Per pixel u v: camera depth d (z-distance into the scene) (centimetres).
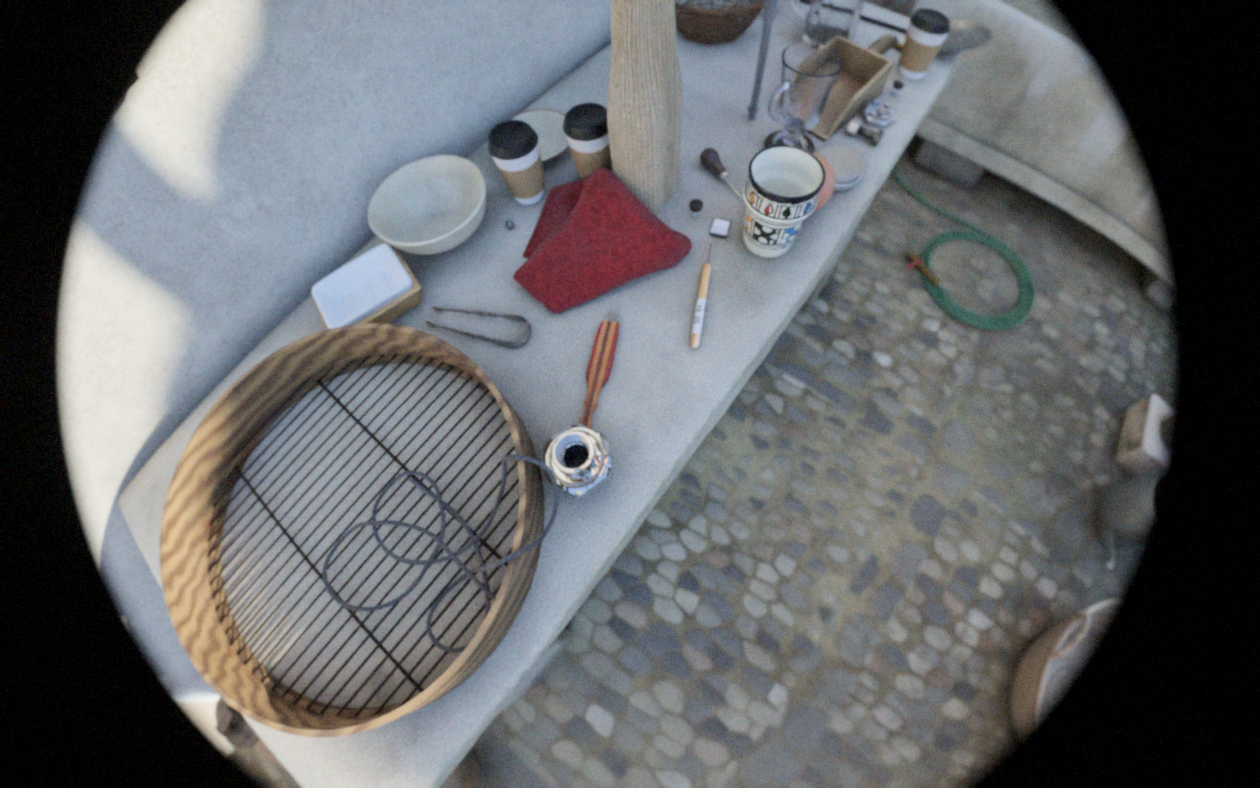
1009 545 114.0
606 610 116.3
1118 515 103.7
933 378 135.8
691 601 115.8
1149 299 140.9
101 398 48.5
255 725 41.7
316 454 54.6
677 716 104.8
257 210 55.1
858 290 150.6
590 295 59.3
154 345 52.0
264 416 55.7
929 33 67.6
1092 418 125.8
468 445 52.1
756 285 60.3
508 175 63.0
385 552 47.2
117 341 47.7
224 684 37.8
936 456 126.0
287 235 60.1
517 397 56.0
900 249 156.4
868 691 103.3
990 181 167.4
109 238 41.9
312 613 46.8
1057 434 125.1
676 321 58.9
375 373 58.8
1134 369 130.7
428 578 47.8
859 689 103.7
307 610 45.4
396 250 62.6
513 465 50.7
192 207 48.4
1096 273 147.0
